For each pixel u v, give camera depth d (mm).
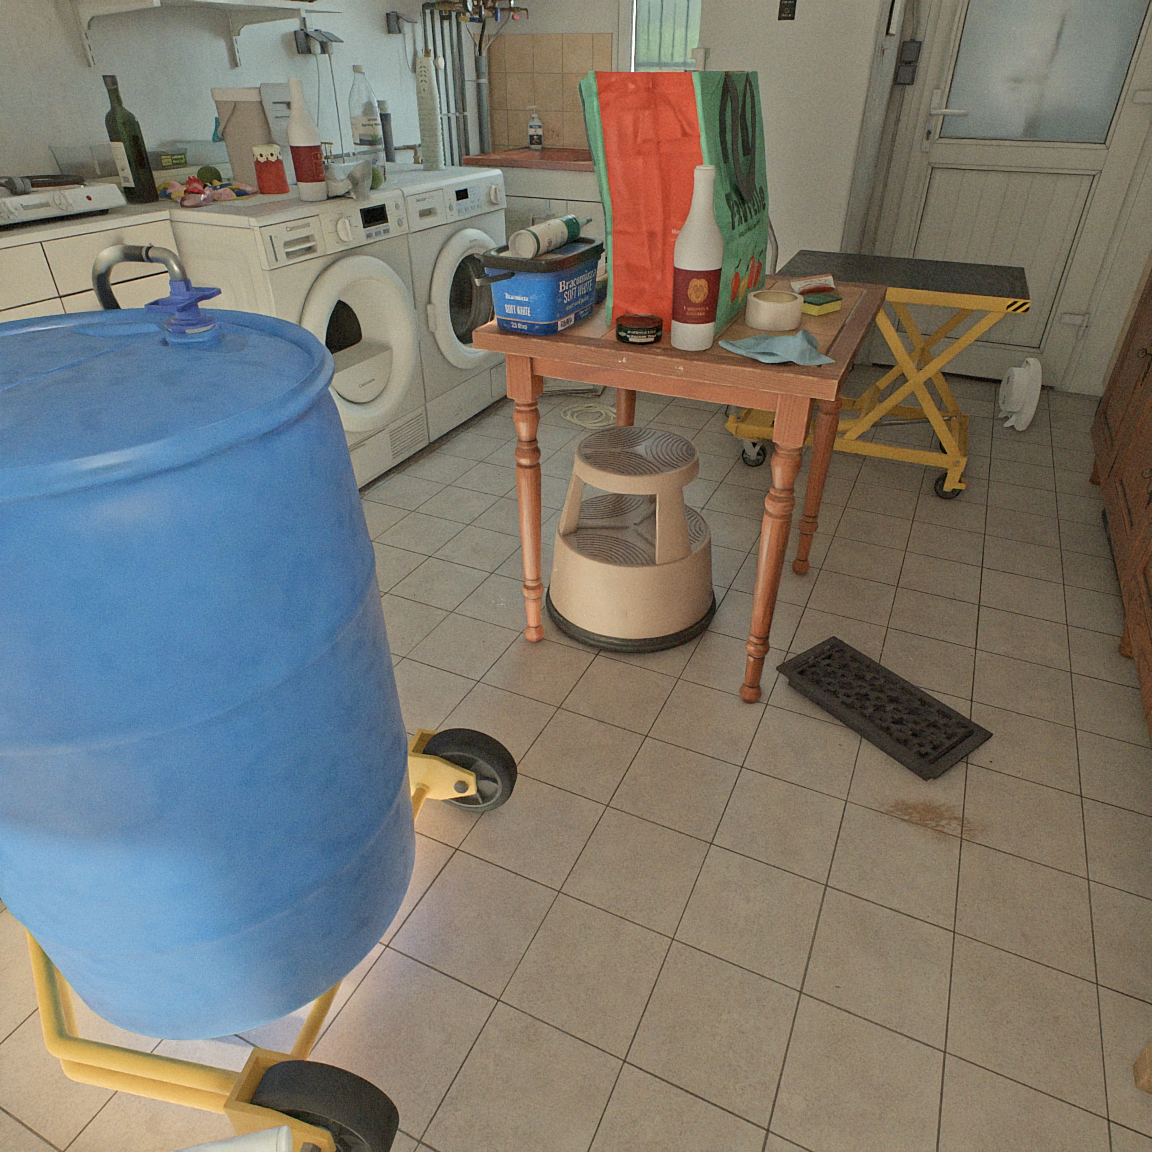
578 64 3550
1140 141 2866
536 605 1837
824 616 1993
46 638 664
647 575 1764
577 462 1771
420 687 1759
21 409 689
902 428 3033
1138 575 1720
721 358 1337
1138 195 2962
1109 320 3194
